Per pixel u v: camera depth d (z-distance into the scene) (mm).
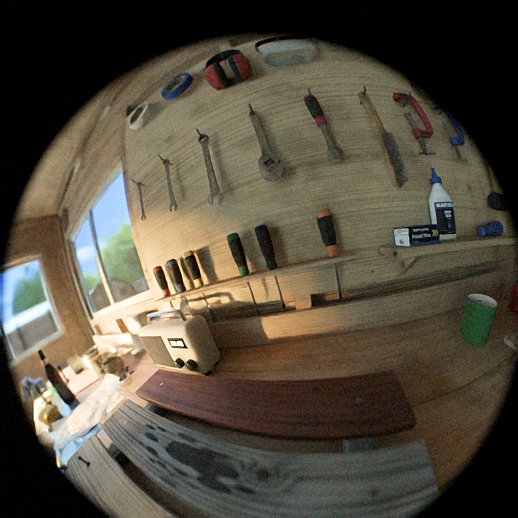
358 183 271
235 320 464
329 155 230
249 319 445
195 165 326
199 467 127
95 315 806
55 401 265
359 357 302
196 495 93
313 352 370
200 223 382
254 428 175
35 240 428
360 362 288
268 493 94
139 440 160
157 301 432
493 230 136
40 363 426
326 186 292
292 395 215
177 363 355
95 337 821
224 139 289
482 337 143
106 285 655
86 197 453
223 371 388
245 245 380
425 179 214
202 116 266
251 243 375
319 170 281
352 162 256
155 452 143
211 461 135
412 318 335
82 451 105
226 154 304
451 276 308
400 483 59
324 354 350
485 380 95
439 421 109
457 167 156
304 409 186
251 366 382
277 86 203
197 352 347
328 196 299
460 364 156
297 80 185
